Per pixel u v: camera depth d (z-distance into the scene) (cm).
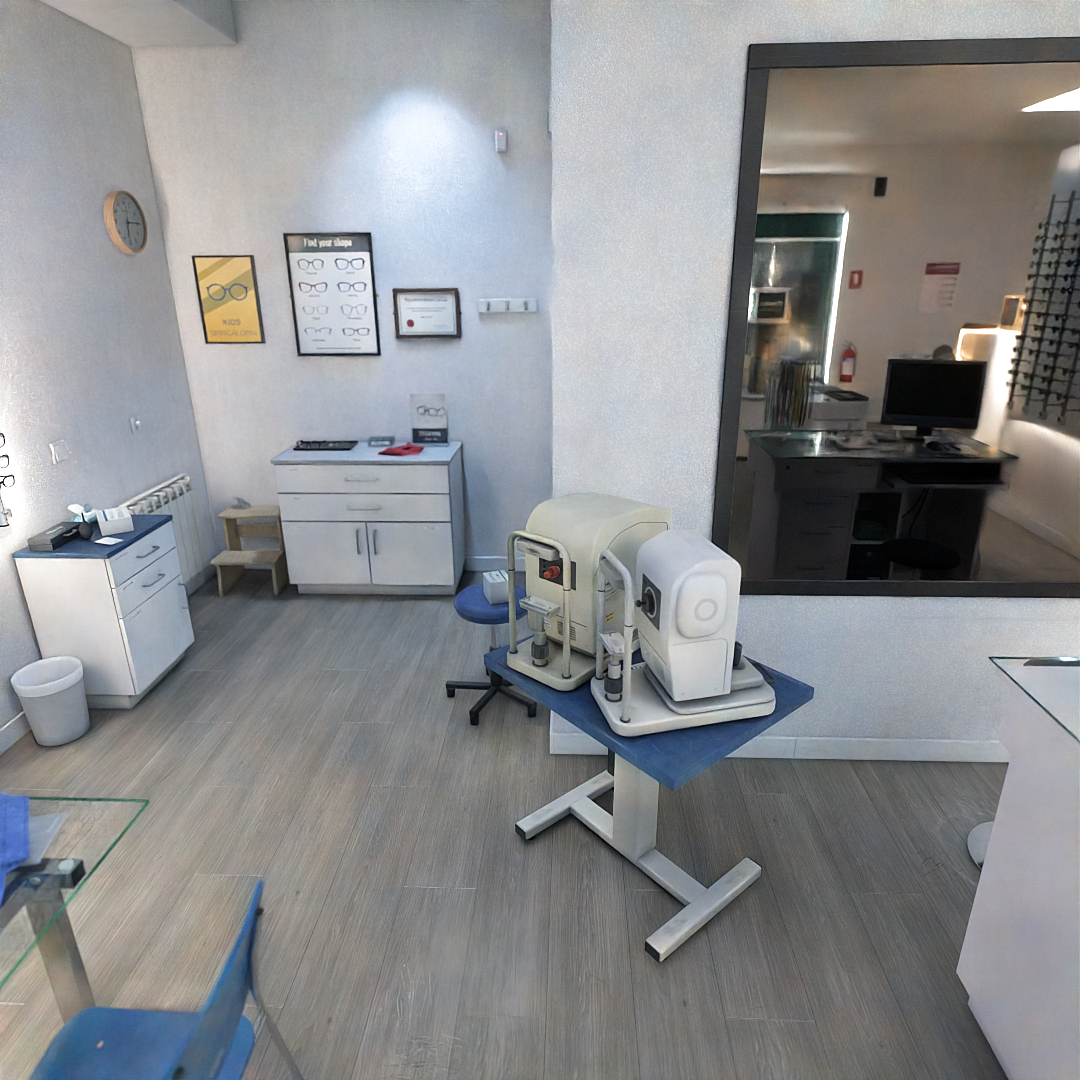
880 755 285.0
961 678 273.7
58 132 326.2
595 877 231.7
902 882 228.8
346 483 407.6
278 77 381.0
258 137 391.1
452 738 301.7
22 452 306.0
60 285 328.1
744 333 232.9
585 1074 174.8
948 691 275.8
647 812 227.2
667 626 175.7
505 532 462.8
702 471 250.5
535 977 199.0
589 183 221.3
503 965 202.6
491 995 194.2
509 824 254.3
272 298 419.4
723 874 232.5
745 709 187.7
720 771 280.3
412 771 281.9
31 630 311.7
